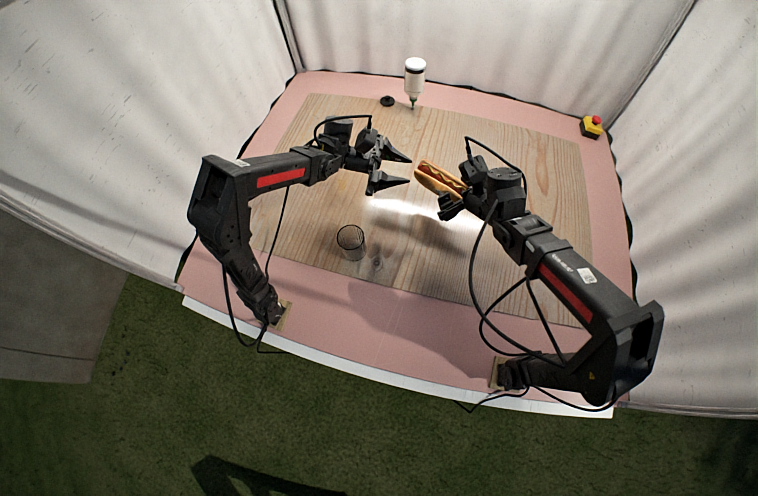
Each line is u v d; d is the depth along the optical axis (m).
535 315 0.617
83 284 1.236
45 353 0.947
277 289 0.702
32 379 0.831
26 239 0.847
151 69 0.485
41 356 0.915
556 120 0.897
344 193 0.810
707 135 0.378
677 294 0.449
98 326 1.355
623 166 0.744
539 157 0.822
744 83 0.244
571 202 0.742
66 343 1.102
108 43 0.359
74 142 0.369
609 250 0.667
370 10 0.803
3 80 0.194
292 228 0.773
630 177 0.713
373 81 1.037
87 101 0.367
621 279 0.626
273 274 0.721
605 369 0.212
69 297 1.137
